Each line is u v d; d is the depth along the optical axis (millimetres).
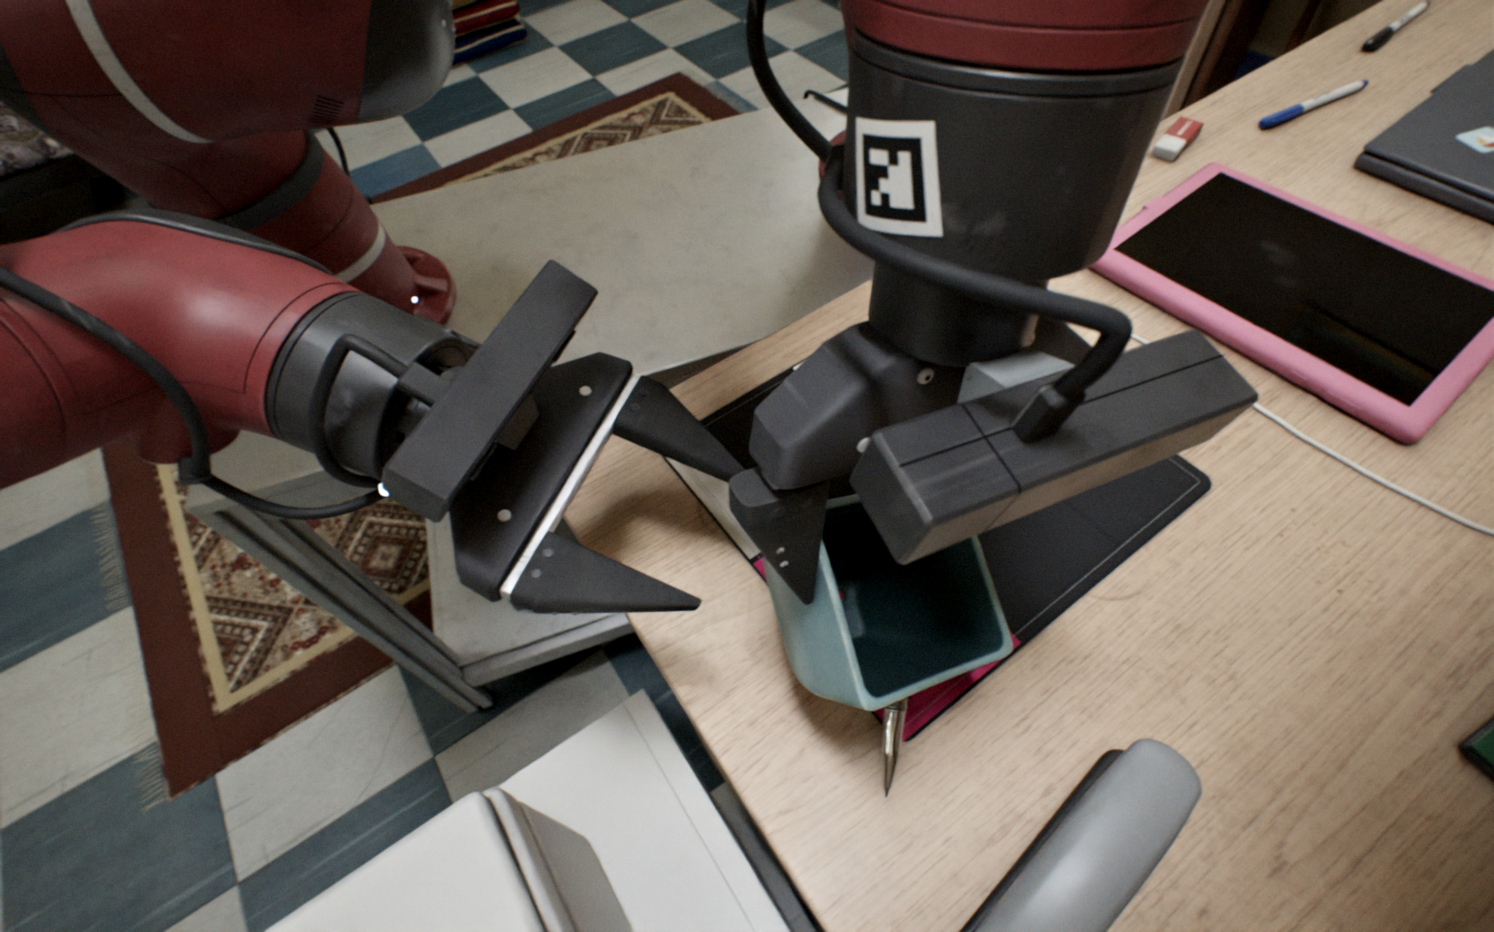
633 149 929
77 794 1133
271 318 316
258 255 336
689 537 474
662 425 372
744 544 466
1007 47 153
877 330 235
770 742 394
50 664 1268
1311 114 711
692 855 479
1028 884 305
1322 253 569
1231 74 2052
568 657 1213
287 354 314
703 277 772
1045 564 444
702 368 718
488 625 1092
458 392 284
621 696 1168
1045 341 251
